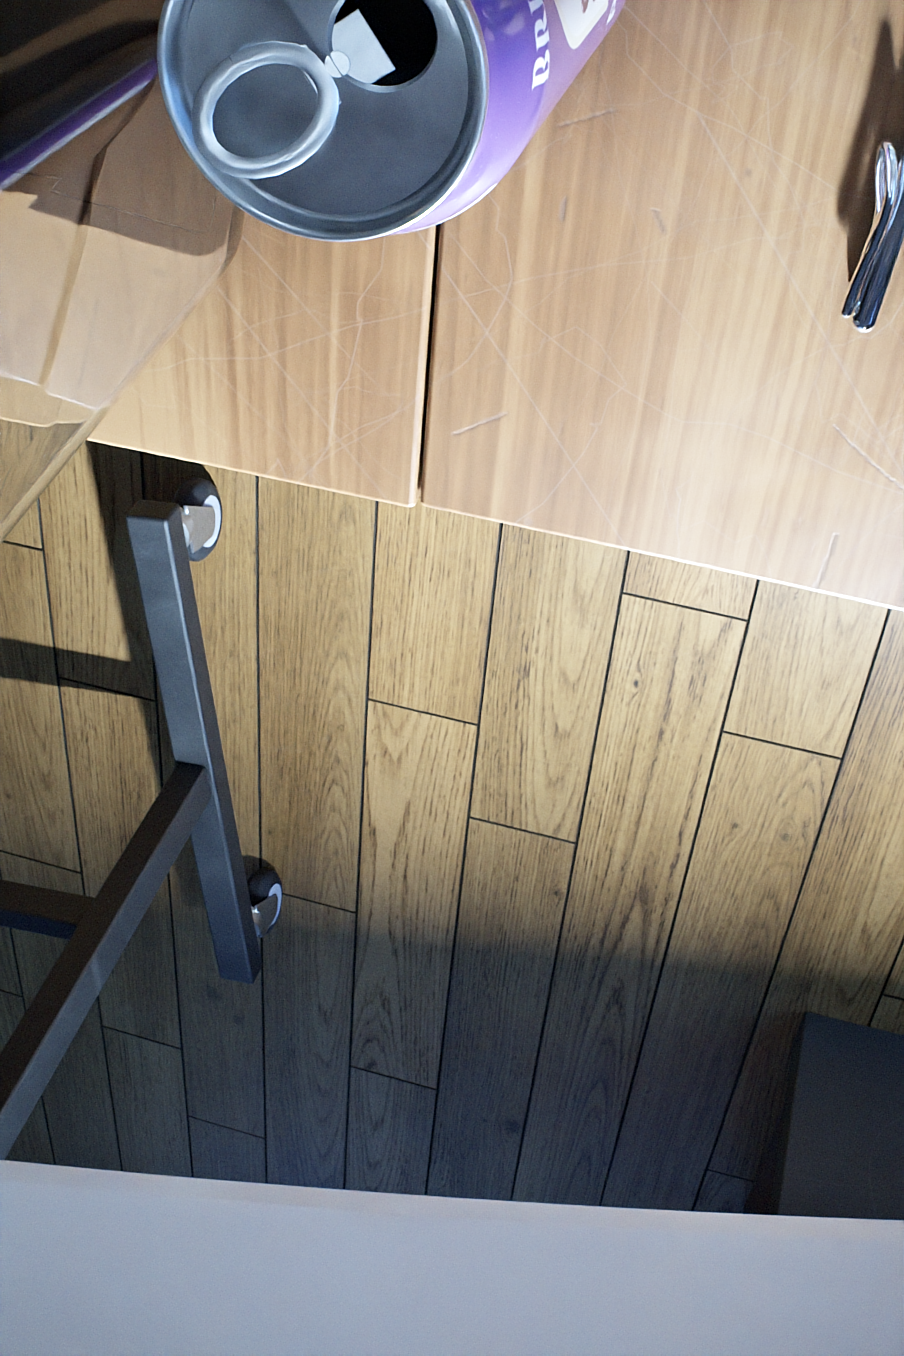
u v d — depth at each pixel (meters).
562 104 0.348
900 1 0.314
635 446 0.399
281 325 0.405
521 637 1.399
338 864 1.653
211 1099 2.005
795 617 1.306
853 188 0.342
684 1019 1.657
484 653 1.422
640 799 1.480
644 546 0.417
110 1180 0.069
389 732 1.515
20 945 1.909
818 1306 0.059
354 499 1.355
